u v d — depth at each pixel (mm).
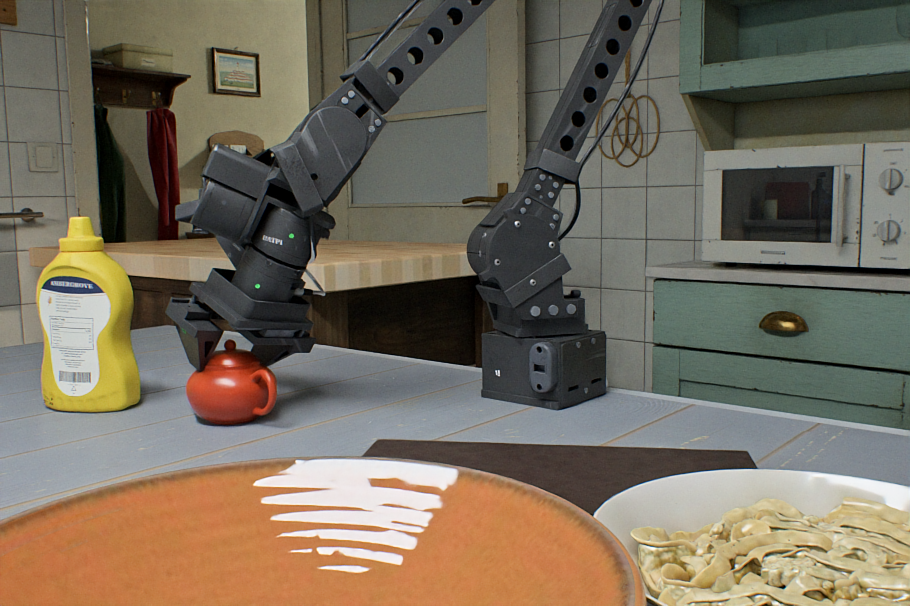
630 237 2472
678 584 363
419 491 418
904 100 1935
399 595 375
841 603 336
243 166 734
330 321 1567
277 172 730
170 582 376
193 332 741
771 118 2142
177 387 944
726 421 765
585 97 872
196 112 5071
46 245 2408
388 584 382
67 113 2424
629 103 2427
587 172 2545
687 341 1929
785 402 1800
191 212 832
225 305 754
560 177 841
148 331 1368
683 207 2351
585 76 837
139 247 2143
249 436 740
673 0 2305
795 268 1857
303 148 734
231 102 5246
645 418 780
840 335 1703
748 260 1847
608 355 2564
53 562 356
